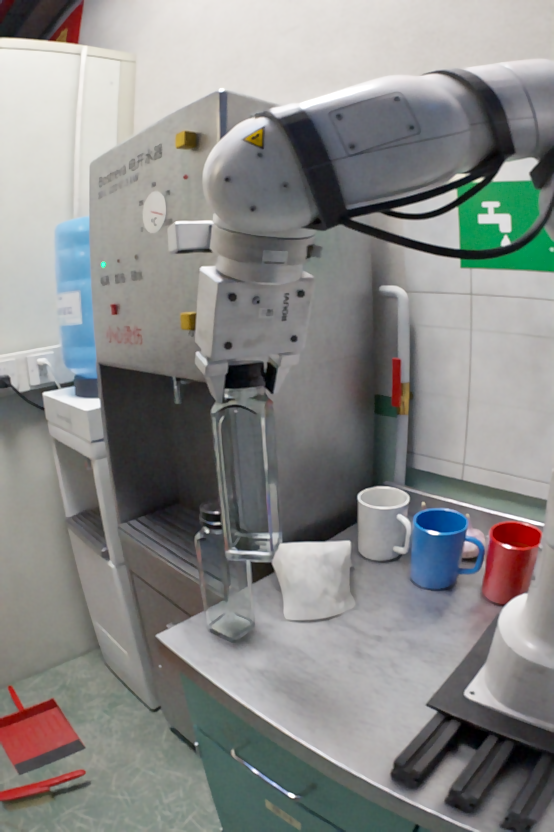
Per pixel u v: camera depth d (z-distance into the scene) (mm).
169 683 1062
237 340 370
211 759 621
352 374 826
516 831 245
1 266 1155
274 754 477
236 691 468
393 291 819
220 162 254
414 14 651
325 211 254
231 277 343
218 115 549
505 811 271
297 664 510
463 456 825
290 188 253
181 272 665
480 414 786
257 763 515
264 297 360
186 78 1122
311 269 712
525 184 630
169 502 1089
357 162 241
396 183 250
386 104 223
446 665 482
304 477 776
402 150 234
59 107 1145
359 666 499
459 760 344
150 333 752
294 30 844
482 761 311
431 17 632
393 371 837
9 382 1132
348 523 894
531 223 643
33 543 1351
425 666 486
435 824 287
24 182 1141
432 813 290
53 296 1292
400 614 589
